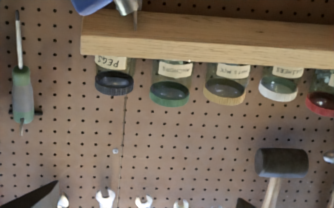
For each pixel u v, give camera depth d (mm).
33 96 879
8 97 875
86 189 994
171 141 959
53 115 902
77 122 915
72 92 884
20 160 943
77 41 837
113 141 944
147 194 978
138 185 1003
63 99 888
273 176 940
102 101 899
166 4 822
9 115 892
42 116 901
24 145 927
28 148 931
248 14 847
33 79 863
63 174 970
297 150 949
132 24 765
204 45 738
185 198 1034
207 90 837
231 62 757
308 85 931
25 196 170
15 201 164
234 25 813
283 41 777
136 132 940
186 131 951
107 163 968
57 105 893
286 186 1048
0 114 889
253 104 938
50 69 857
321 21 869
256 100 934
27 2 795
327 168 1036
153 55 737
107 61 770
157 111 922
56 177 971
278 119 961
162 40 727
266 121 960
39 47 835
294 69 811
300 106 952
